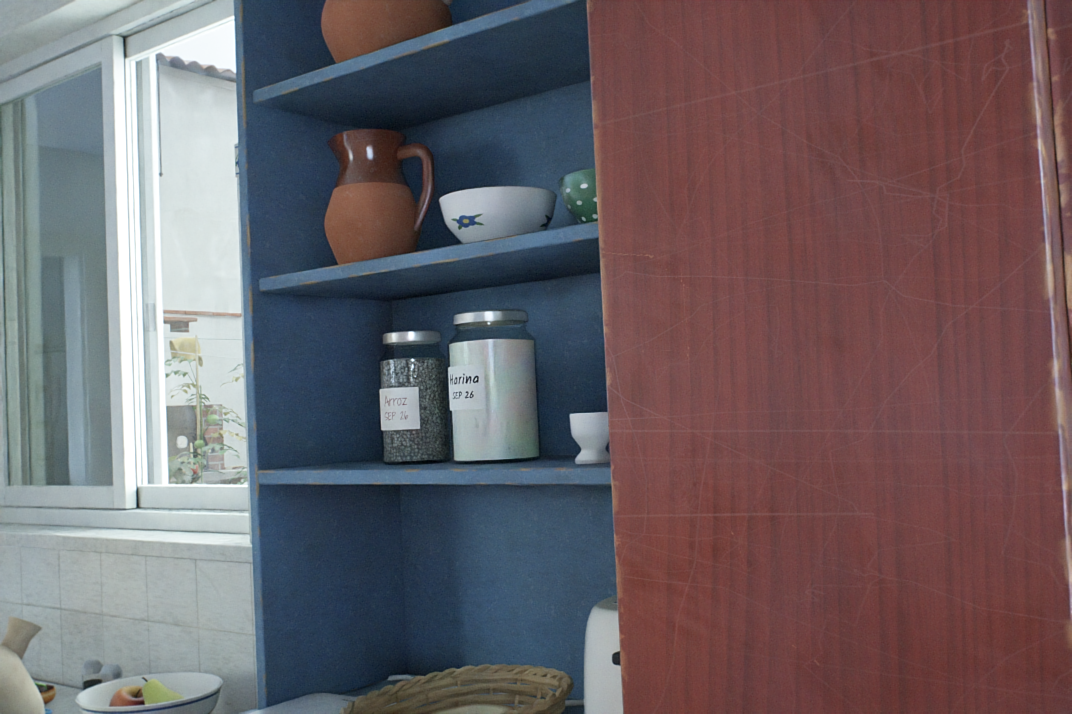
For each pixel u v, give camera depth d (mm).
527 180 1479
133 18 2246
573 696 1428
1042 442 323
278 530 1438
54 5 2258
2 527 2417
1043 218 323
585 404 1420
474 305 1532
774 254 374
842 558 359
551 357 1453
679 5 397
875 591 353
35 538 2235
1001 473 330
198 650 1940
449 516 1557
